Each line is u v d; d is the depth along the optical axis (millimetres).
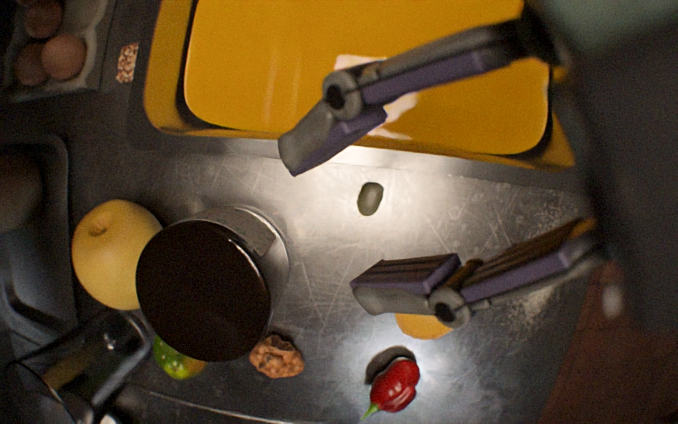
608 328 1240
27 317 301
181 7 234
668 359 1279
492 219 293
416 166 224
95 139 287
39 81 251
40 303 311
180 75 258
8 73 257
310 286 304
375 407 293
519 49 51
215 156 289
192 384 322
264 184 292
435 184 290
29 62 225
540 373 317
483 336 310
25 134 268
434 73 62
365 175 290
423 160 223
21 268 305
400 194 291
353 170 289
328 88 83
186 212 296
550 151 254
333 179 290
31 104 281
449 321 87
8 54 246
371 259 300
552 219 293
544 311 306
